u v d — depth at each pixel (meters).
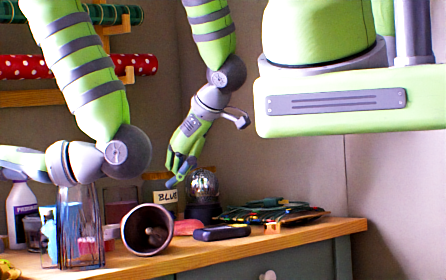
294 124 1.299
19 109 2.212
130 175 1.397
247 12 2.392
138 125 2.462
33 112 2.239
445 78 1.236
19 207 2.020
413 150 2.123
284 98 1.299
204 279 1.893
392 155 2.159
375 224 2.207
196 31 1.916
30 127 2.233
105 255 1.879
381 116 1.264
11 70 2.083
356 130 1.280
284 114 1.301
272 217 2.104
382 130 1.272
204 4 1.883
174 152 2.045
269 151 2.389
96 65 1.385
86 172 1.387
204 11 1.890
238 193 2.469
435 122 1.246
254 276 1.994
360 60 1.297
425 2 1.487
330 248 2.170
